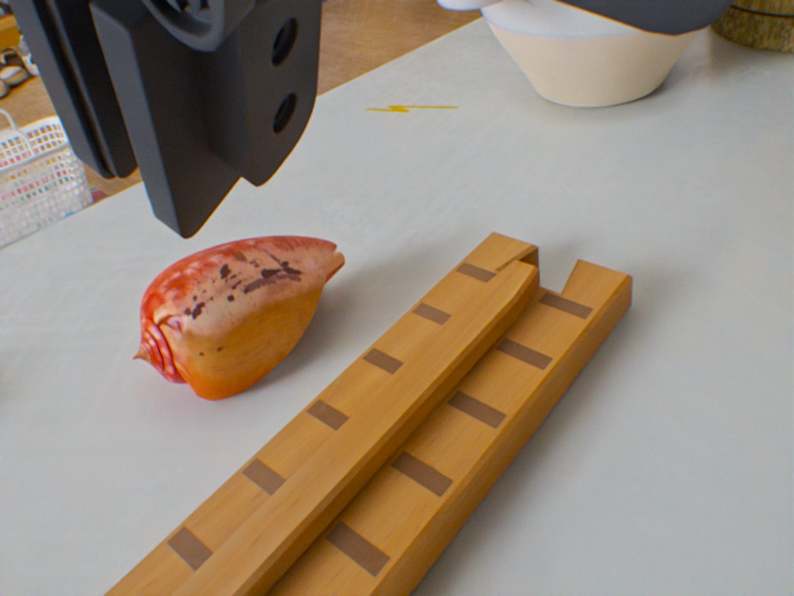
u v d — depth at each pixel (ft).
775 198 0.625
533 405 0.448
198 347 0.498
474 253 0.580
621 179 0.694
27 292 0.714
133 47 0.224
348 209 0.738
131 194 0.856
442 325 0.492
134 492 0.481
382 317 0.586
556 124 0.812
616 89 0.794
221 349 0.504
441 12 8.171
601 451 0.443
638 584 0.372
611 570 0.380
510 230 0.656
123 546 0.447
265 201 0.783
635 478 0.423
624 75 0.772
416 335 0.511
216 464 0.488
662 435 0.444
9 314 0.687
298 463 0.435
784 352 0.482
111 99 0.299
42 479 0.505
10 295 0.715
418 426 0.442
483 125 0.843
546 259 0.611
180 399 0.547
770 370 0.471
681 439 0.440
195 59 0.261
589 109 0.829
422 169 0.780
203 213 0.336
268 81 0.272
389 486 0.409
